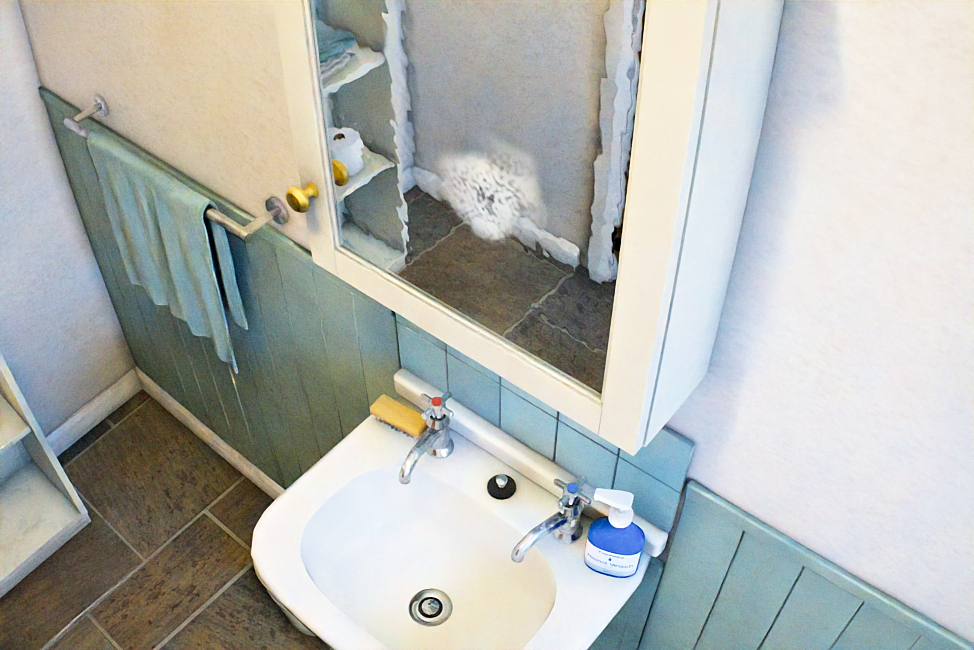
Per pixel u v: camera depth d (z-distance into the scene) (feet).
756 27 2.287
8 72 5.957
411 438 4.778
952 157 2.299
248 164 4.831
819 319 2.957
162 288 5.952
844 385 3.039
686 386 3.304
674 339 2.913
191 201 4.868
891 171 2.464
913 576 3.309
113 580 7.120
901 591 3.403
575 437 4.237
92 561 7.235
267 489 7.675
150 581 7.134
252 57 4.229
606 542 4.030
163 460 7.986
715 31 2.100
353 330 5.068
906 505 3.138
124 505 7.642
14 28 5.820
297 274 5.126
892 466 3.086
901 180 2.457
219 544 7.404
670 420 3.774
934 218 2.447
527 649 3.965
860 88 2.382
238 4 4.054
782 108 2.597
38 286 7.084
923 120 2.300
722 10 2.065
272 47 4.078
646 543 4.226
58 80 5.974
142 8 4.645
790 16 2.398
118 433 8.185
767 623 4.113
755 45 2.338
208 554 7.334
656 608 4.696
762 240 2.935
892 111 2.353
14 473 7.524
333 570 4.654
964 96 2.171
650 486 4.074
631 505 4.261
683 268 2.664
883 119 2.387
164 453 8.039
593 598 4.135
